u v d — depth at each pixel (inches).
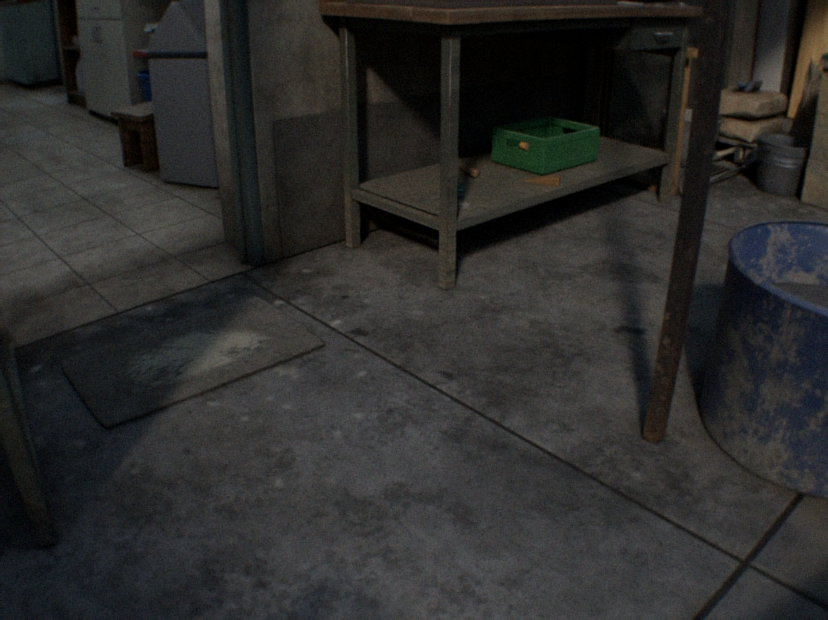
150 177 138.78
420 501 57.55
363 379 73.69
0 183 140.23
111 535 53.10
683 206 54.43
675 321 58.23
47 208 123.78
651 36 104.45
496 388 72.22
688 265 55.74
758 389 57.07
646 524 54.69
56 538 51.36
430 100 109.33
